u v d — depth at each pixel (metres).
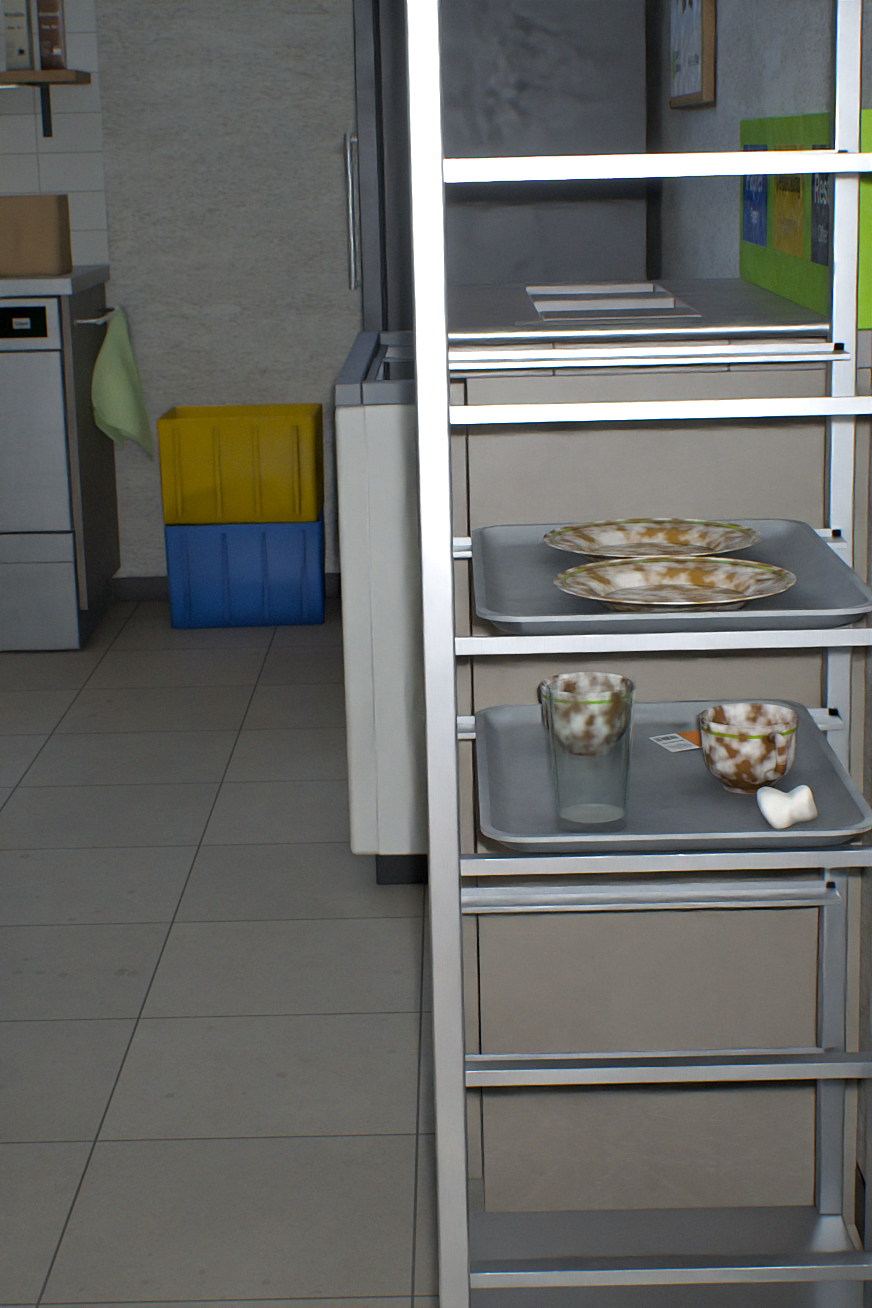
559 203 4.525
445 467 1.633
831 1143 2.252
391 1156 2.709
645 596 1.811
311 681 5.134
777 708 1.921
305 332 5.925
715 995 2.452
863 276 2.277
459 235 4.540
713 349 2.074
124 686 5.131
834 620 1.703
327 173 5.833
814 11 2.618
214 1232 2.530
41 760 4.522
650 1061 1.789
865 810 1.778
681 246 4.175
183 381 5.955
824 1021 2.223
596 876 2.421
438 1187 1.761
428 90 1.573
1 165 5.821
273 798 4.216
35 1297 2.396
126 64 5.773
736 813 1.833
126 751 4.573
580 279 4.559
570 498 2.329
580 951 2.441
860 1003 2.467
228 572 5.695
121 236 5.871
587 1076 1.763
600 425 2.312
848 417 2.088
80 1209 2.593
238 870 3.800
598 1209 2.509
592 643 1.684
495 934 2.436
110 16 5.746
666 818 1.824
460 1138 1.751
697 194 3.888
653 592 1.826
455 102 4.482
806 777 1.931
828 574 1.876
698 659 2.367
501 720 2.125
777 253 2.809
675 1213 2.281
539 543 2.084
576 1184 2.502
